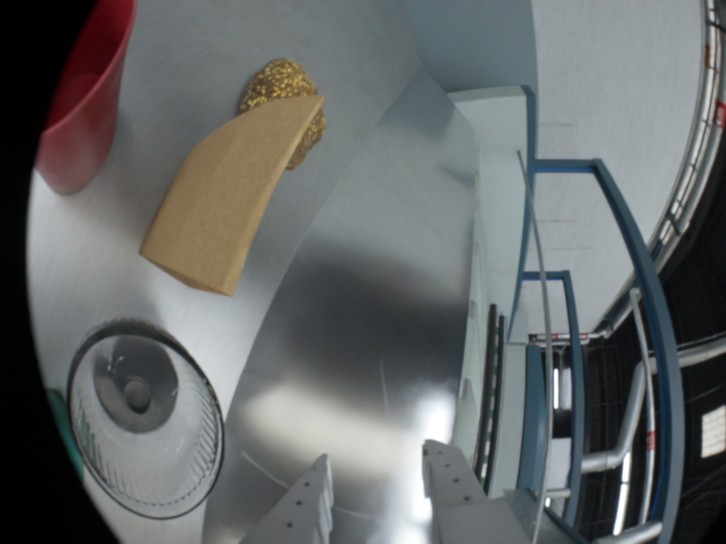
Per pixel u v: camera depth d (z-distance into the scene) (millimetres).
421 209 432
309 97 93
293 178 236
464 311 430
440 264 421
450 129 679
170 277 109
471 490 51
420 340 332
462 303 433
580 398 1007
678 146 810
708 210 2127
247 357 173
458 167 618
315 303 242
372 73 395
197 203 69
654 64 588
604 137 1100
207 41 104
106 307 53
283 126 83
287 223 230
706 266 2455
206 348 134
